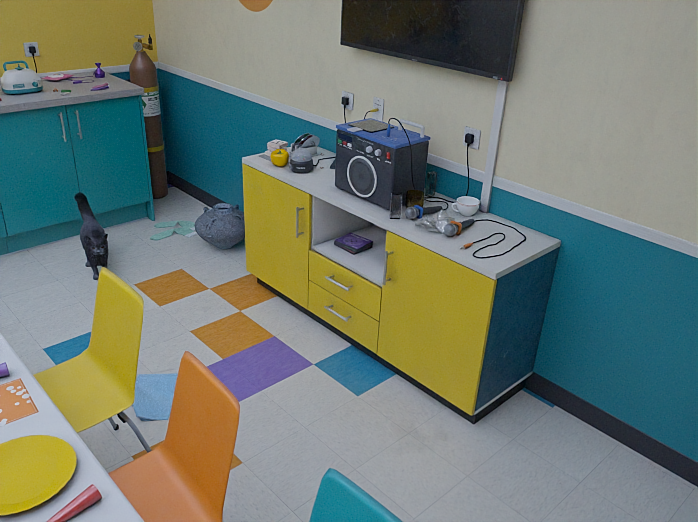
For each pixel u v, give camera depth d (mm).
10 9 3826
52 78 3977
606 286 2480
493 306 2369
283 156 3158
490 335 2441
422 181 2805
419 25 2680
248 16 3648
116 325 2114
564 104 2389
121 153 4028
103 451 2465
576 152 2409
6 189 3633
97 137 3884
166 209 4553
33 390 1647
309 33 3311
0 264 3737
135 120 4011
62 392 2098
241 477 2380
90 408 2032
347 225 3218
